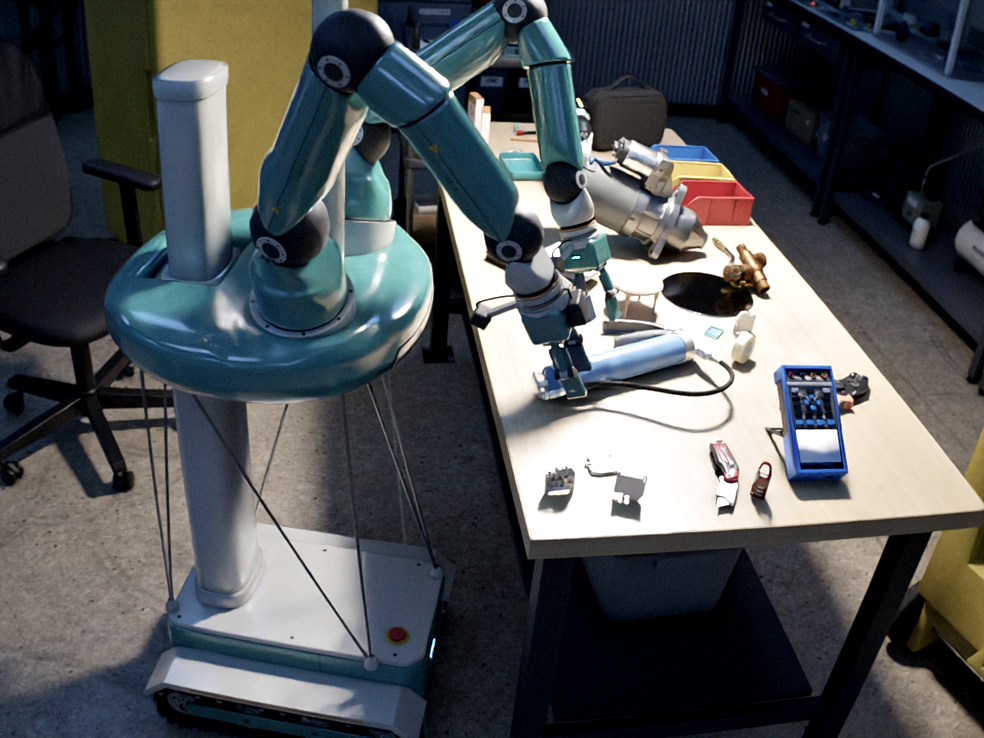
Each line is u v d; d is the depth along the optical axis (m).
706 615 1.994
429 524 2.502
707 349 1.754
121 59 2.826
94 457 2.607
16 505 2.407
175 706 1.886
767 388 1.744
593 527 1.392
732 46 5.389
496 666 2.117
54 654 2.012
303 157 1.142
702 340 1.874
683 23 5.399
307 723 1.861
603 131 2.704
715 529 1.407
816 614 2.310
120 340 1.436
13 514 2.377
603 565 1.927
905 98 4.730
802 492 1.492
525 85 4.941
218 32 2.734
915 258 3.787
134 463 2.603
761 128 5.102
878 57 3.852
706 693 1.814
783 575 2.425
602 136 2.711
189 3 2.623
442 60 1.564
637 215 2.103
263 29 2.842
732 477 1.480
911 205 4.009
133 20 2.697
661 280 2.079
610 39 5.395
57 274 2.404
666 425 1.622
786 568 2.448
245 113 2.925
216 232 1.528
